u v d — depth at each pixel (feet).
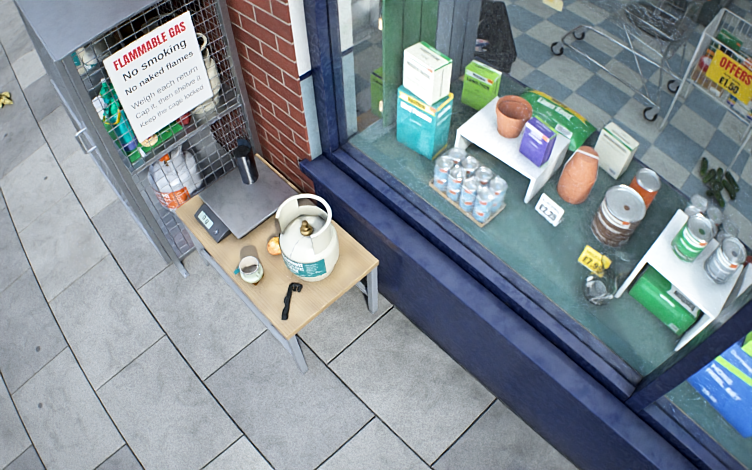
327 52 5.237
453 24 6.207
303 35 5.097
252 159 6.529
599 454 5.380
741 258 4.104
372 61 10.595
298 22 4.926
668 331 5.017
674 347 4.907
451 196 5.965
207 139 9.043
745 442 4.209
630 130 9.433
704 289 4.346
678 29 7.675
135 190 6.185
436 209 5.997
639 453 4.437
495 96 6.710
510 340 5.194
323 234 5.421
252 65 6.109
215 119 6.613
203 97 6.133
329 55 5.289
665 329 5.033
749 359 3.765
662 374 4.003
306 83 5.613
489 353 6.028
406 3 5.307
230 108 6.688
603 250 5.620
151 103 5.591
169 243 7.952
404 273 6.496
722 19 12.399
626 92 10.090
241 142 6.571
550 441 6.236
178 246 7.917
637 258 5.546
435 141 6.142
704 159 8.830
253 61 6.015
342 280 6.123
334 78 5.592
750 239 7.933
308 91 5.723
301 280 6.132
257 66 6.018
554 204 5.701
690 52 11.157
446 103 5.778
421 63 5.350
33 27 4.832
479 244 5.665
